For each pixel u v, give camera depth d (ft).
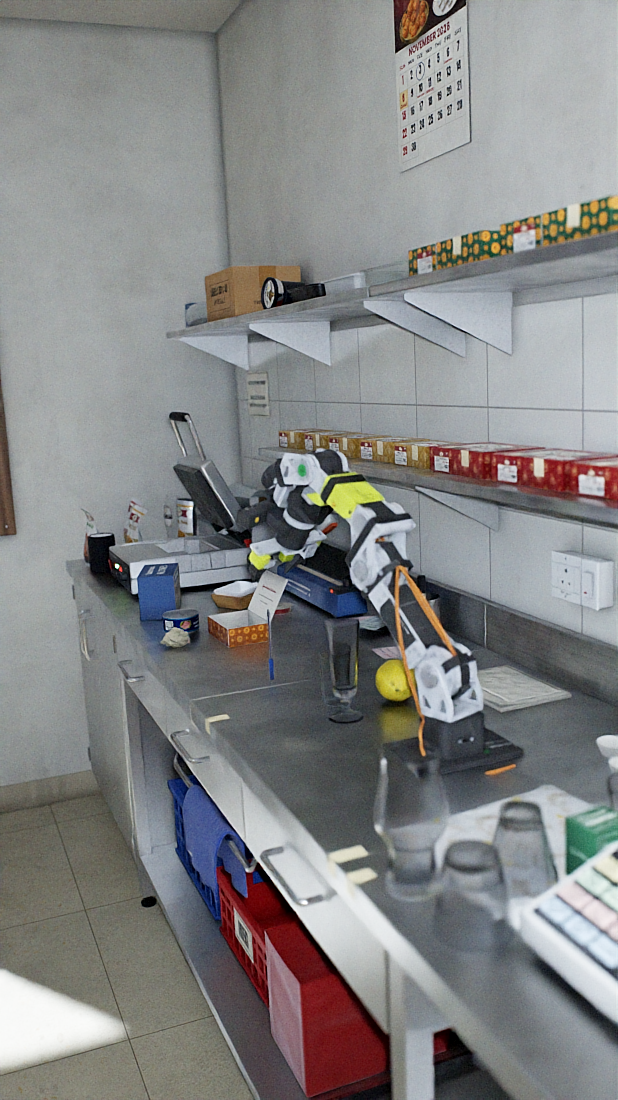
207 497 8.842
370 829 4.072
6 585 10.580
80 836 10.307
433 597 7.063
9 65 9.775
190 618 7.326
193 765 6.214
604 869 3.142
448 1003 3.005
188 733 6.237
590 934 2.916
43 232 10.160
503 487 5.038
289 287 7.920
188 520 10.001
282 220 9.298
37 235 10.142
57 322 10.358
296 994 5.637
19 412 10.353
